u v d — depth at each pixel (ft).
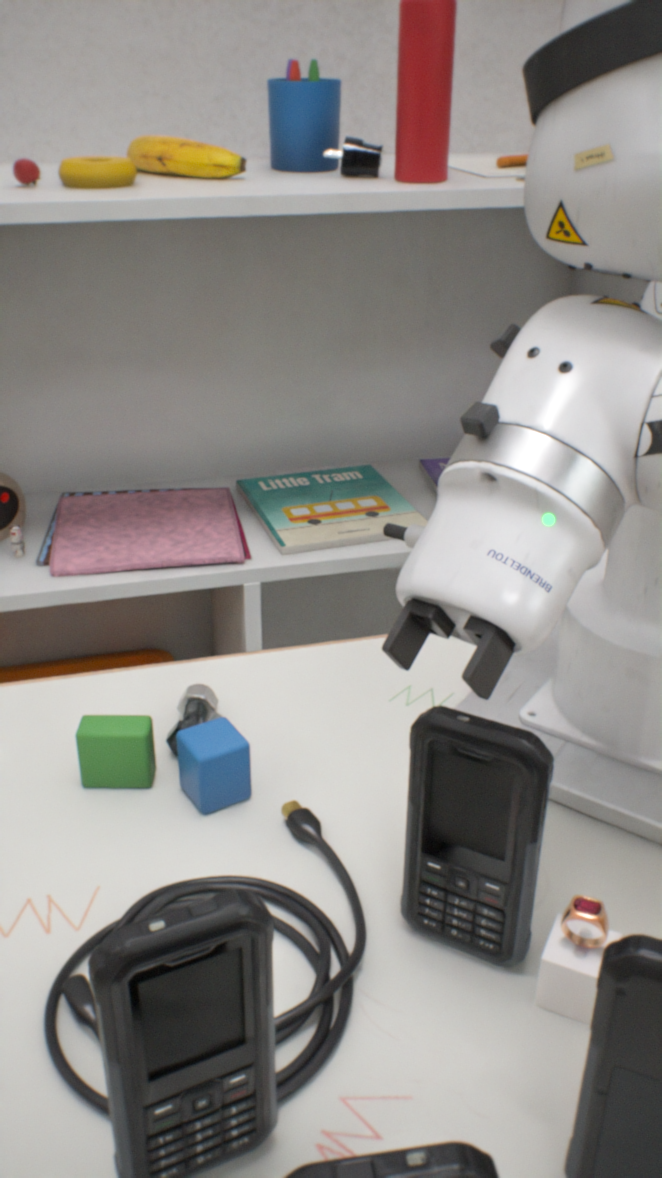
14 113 3.730
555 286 4.481
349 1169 0.906
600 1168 1.271
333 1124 1.413
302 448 4.524
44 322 4.020
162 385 4.246
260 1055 1.279
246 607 3.776
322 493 4.218
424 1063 1.496
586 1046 1.523
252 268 4.126
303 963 1.654
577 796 1.959
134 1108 1.219
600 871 1.839
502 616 1.369
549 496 1.382
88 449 4.288
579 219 1.386
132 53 3.738
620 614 2.010
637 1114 1.208
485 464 1.416
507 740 1.460
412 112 3.266
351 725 2.217
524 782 1.464
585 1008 1.543
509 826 1.511
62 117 3.774
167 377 4.236
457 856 1.582
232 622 4.127
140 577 3.653
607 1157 1.258
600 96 1.320
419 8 3.133
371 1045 1.522
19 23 3.611
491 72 4.077
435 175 3.349
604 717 2.026
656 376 1.385
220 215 3.114
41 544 3.879
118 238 3.951
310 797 2.010
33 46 3.652
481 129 4.165
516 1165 1.363
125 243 3.965
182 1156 1.294
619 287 4.141
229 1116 1.305
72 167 3.182
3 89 3.688
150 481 4.418
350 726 2.214
